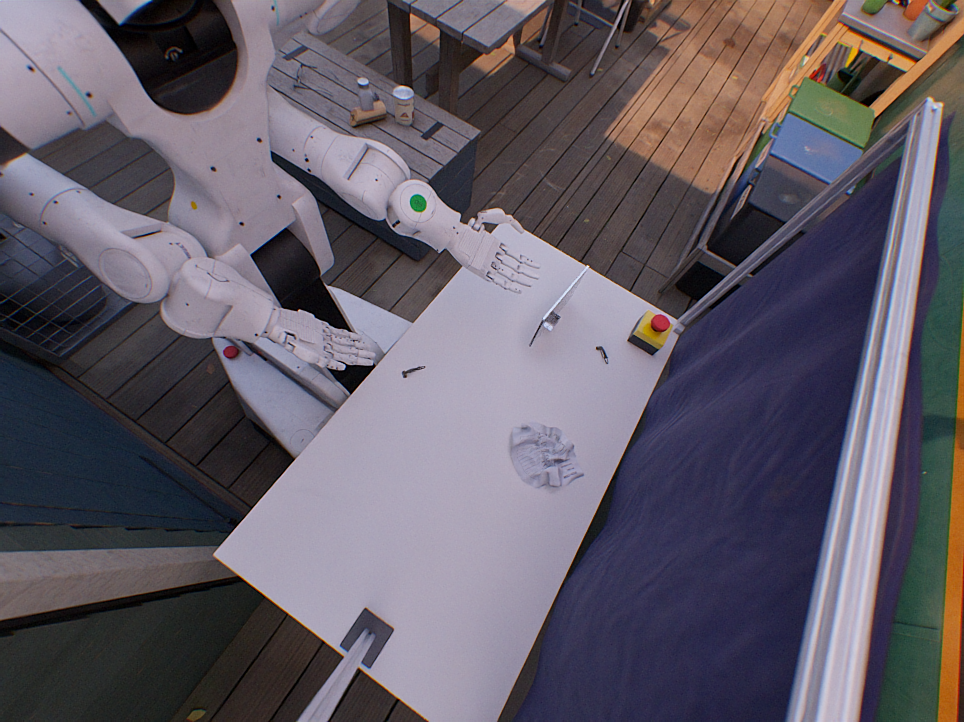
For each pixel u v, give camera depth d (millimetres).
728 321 754
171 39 415
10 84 324
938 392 898
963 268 1031
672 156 2475
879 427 286
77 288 1445
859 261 472
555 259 1012
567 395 866
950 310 994
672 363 922
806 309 516
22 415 902
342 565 681
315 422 1167
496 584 702
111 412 1449
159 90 414
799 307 532
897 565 252
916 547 759
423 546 709
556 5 2329
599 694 449
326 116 1570
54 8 331
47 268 1335
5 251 1272
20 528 537
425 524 724
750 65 3039
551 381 874
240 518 1305
